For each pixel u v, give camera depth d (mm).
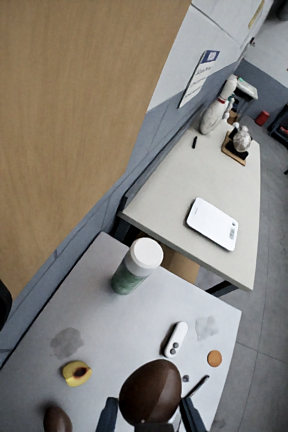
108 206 539
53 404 314
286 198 3005
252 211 964
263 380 1250
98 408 340
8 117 93
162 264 1051
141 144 484
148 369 162
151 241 384
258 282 1808
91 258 544
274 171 3425
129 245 1333
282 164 3829
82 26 94
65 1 71
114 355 422
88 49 114
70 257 454
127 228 761
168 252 1106
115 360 416
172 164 946
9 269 181
